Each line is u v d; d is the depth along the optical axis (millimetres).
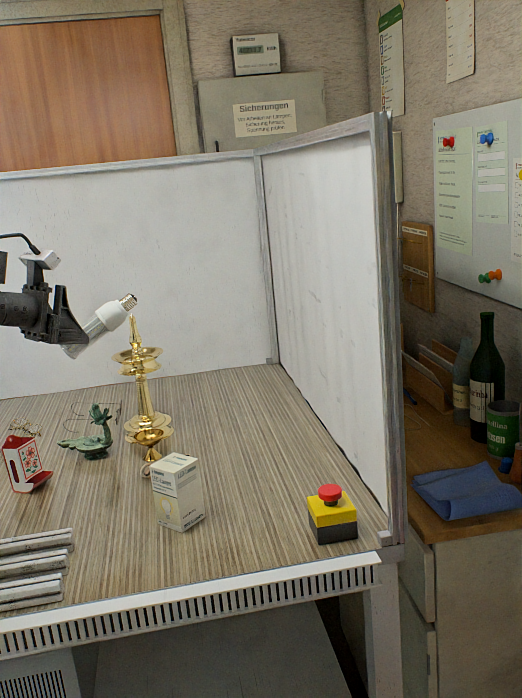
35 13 1990
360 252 1075
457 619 1167
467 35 1452
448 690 1205
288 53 2132
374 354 1065
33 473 1344
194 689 1638
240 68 2067
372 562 998
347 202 1109
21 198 1825
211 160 1886
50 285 1897
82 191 1848
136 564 1047
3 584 976
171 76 2100
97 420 1438
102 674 1718
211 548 1071
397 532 1032
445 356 1741
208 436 1531
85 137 2111
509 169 1328
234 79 2024
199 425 1604
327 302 1348
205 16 2069
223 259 1963
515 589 1168
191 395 1829
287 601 989
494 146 1375
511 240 1354
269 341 2050
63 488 1337
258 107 2055
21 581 979
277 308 1979
